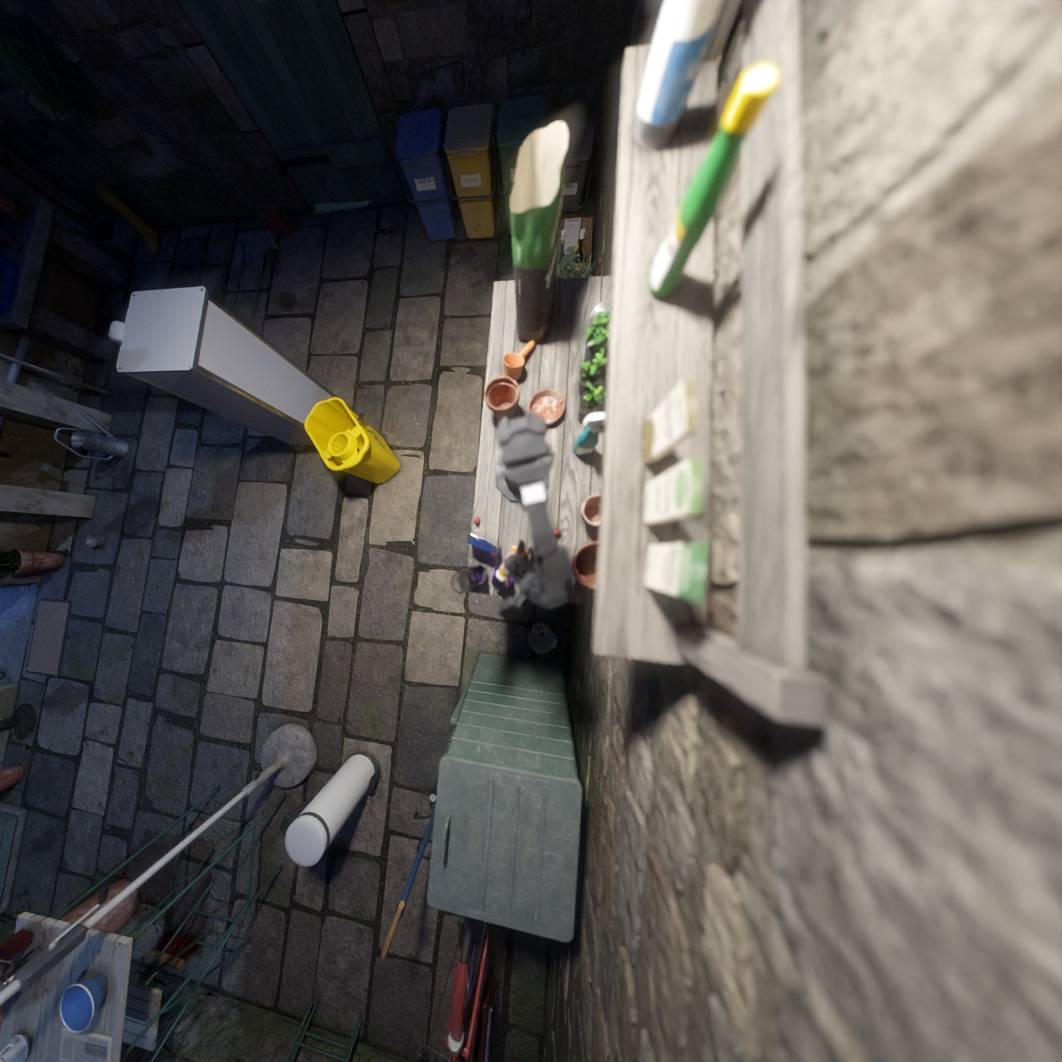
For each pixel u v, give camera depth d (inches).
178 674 75.16
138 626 78.19
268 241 84.53
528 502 17.00
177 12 52.13
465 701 45.95
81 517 84.33
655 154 17.94
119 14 53.00
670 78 15.17
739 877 12.73
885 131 8.92
